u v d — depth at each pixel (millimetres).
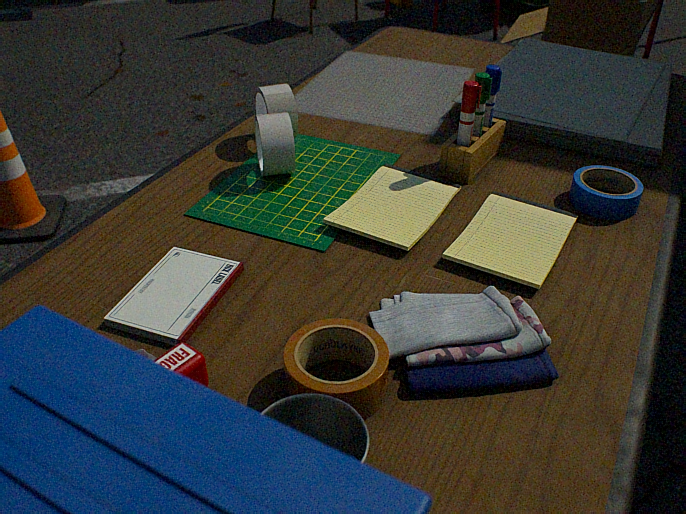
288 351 646
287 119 974
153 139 2784
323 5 4484
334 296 791
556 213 933
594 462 600
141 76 3379
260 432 350
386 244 881
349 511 312
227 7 4428
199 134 2826
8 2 4556
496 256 843
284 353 644
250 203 956
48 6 4461
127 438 342
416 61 1458
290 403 558
